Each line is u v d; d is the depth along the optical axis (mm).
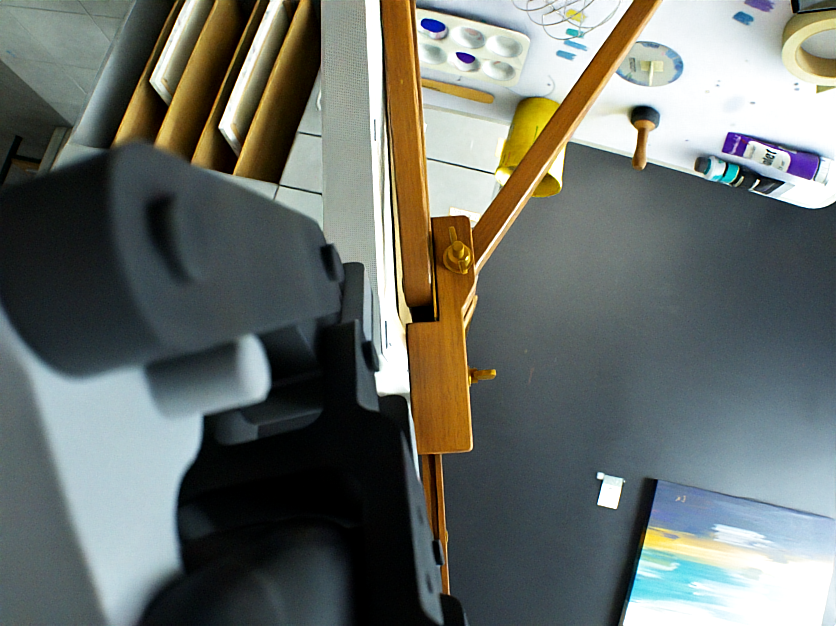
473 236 360
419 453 314
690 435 1731
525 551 1689
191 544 59
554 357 1793
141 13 1702
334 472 71
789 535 1621
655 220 1862
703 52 624
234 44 1834
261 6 1665
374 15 478
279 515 75
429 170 1486
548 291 1832
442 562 112
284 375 86
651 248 1845
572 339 1801
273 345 81
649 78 664
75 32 2341
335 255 80
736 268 1822
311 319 87
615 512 1699
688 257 1835
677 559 1626
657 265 1834
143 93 1638
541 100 805
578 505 1708
